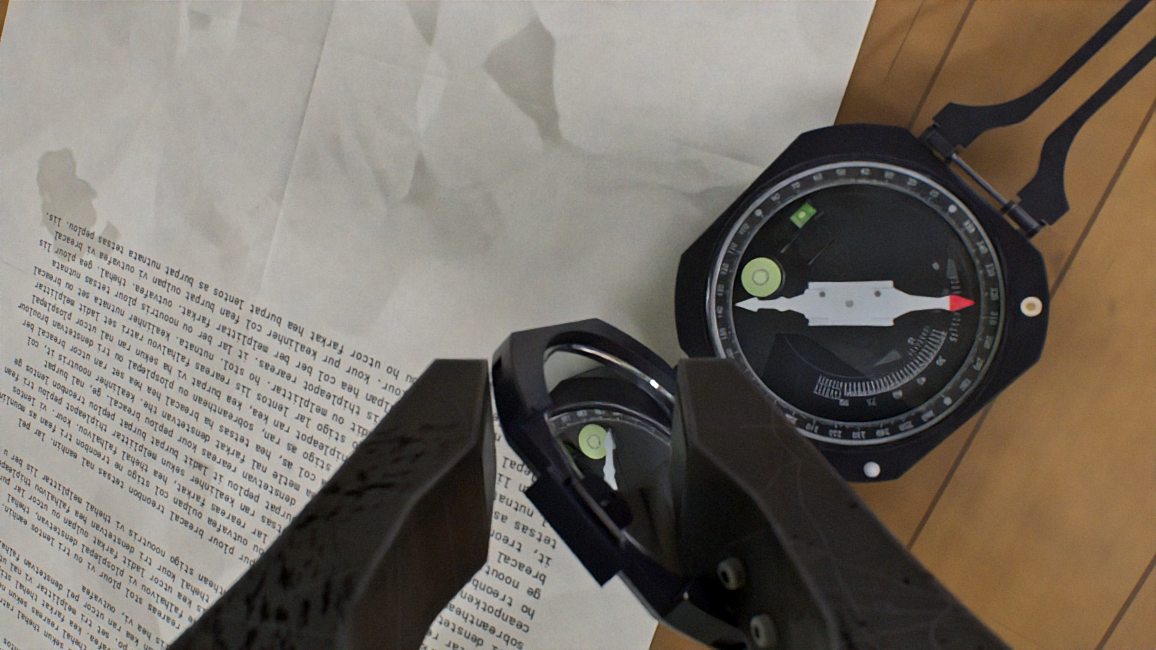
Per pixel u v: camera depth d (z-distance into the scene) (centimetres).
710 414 12.4
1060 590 17.8
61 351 29.6
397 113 24.0
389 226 24.1
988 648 9.1
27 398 30.4
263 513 26.1
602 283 21.6
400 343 24.1
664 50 20.9
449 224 23.4
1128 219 17.2
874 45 19.1
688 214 20.7
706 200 20.6
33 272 30.2
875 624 9.4
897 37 18.9
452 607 23.5
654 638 21.3
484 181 22.9
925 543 18.8
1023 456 18.0
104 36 28.6
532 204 22.4
